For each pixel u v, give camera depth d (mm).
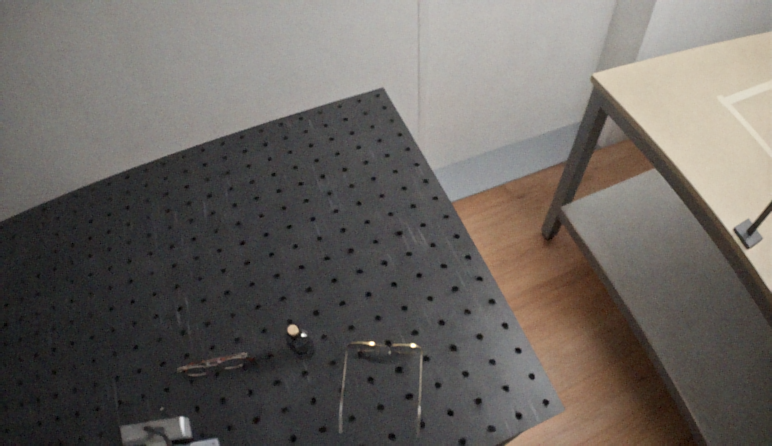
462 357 776
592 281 1651
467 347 786
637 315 1318
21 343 807
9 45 765
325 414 730
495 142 2011
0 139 910
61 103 932
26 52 799
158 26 908
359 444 699
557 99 1938
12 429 693
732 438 1048
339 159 1055
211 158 1081
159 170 1070
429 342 796
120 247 943
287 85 1168
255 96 1155
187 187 1043
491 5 1428
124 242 951
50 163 1034
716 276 1366
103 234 966
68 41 834
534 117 1977
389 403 737
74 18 804
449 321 816
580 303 1604
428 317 823
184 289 878
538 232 1791
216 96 1108
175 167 1072
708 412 1110
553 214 1641
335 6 1044
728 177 945
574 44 1707
